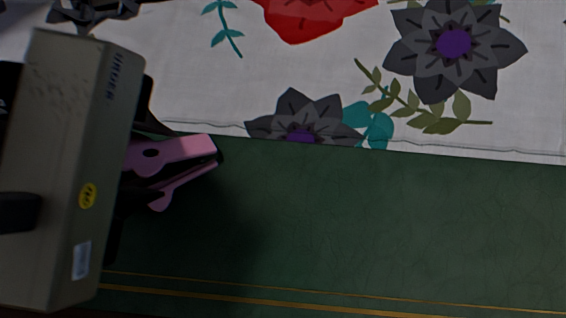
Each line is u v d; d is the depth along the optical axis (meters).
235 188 0.344
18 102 0.161
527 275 0.332
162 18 0.388
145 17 0.386
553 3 0.410
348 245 0.334
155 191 0.314
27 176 0.161
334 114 0.366
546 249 0.339
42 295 0.160
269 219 0.337
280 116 0.364
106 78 0.168
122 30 0.383
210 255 0.327
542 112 0.374
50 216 0.162
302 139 0.358
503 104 0.375
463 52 0.390
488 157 0.360
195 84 0.370
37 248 0.161
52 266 0.161
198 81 0.371
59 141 0.163
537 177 0.357
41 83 0.162
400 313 0.320
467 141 0.363
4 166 0.160
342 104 0.369
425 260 0.332
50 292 0.161
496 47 0.393
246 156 0.353
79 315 0.310
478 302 0.324
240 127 0.359
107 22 0.383
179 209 0.337
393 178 0.352
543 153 0.363
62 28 0.382
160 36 0.383
